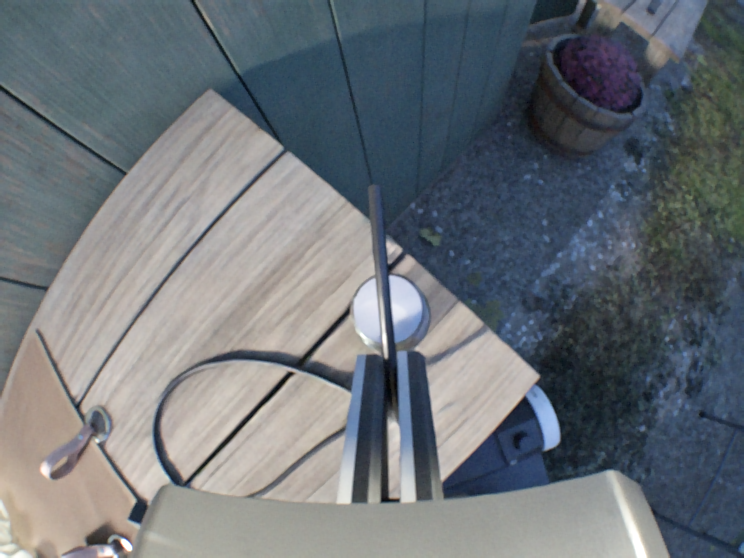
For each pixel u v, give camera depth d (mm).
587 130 903
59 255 245
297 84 356
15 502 210
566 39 861
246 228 237
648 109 1135
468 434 202
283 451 209
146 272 239
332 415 211
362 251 227
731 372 918
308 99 391
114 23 151
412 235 1116
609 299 1020
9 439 224
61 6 107
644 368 970
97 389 227
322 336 224
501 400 204
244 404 216
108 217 253
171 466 212
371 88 469
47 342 239
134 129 237
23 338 246
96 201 251
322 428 210
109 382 227
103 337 234
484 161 1141
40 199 194
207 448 213
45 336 241
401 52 447
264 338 223
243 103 319
